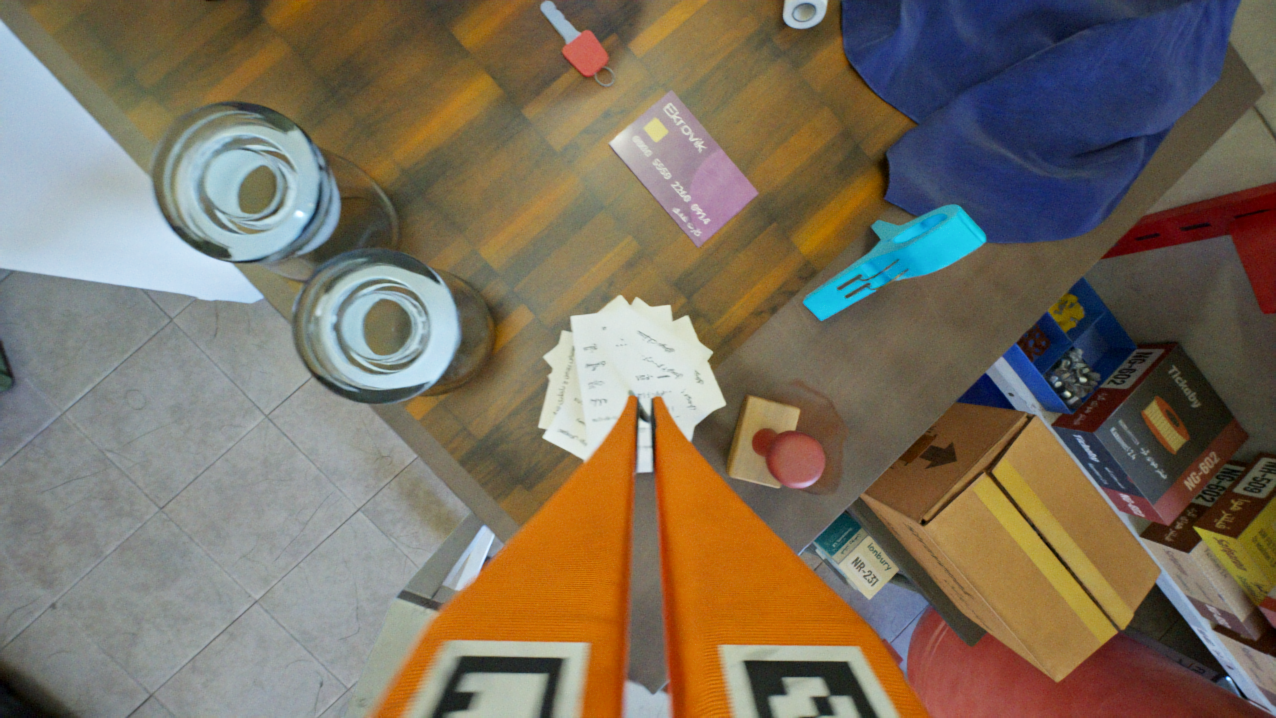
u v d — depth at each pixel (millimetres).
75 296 868
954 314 286
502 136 255
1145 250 609
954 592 539
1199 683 602
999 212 286
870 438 281
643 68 263
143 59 236
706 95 267
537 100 257
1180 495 684
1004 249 288
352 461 924
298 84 244
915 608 1052
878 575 697
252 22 241
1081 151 282
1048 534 445
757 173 270
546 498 261
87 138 431
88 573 878
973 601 497
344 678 929
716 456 272
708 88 267
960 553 446
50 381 865
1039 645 457
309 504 916
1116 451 671
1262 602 641
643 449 241
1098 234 295
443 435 255
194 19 239
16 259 521
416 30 250
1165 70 271
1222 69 303
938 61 278
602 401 237
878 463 282
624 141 261
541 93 257
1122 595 459
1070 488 455
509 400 258
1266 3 403
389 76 249
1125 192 295
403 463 934
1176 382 680
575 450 240
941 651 821
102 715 883
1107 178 271
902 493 497
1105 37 256
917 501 471
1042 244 291
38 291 861
